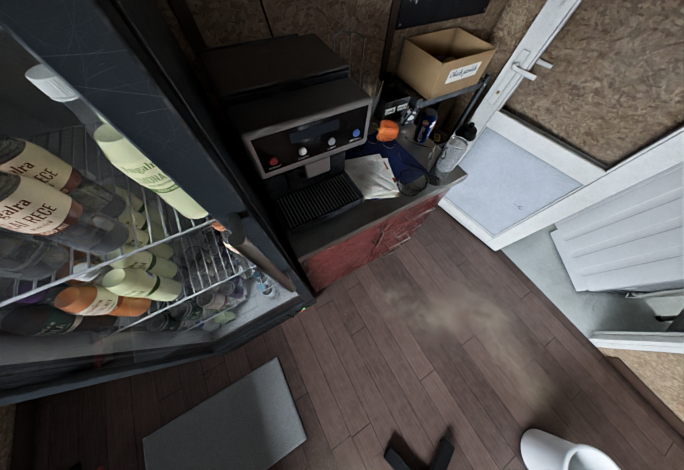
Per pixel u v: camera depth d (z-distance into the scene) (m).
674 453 1.099
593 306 1.447
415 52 0.847
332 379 1.173
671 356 1.034
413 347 1.270
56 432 1.016
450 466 1.032
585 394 1.202
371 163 0.764
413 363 1.230
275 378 1.156
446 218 1.731
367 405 1.127
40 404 1.060
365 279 1.453
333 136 0.418
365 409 1.119
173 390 1.114
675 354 1.019
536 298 1.453
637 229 1.205
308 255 0.598
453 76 0.857
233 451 1.011
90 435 1.017
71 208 0.268
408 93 0.918
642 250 1.179
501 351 1.285
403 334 1.301
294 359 1.209
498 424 1.118
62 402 1.068
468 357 1.260
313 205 0.648
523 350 1.294
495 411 1.144
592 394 1.204
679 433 1.139
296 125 0.357
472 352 1.274
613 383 1.235
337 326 1.303
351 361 1.219
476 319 1.366
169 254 0.597
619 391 1.218
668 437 1.130
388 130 0.770
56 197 0.254
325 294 1.391
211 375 1.153
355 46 0.801
